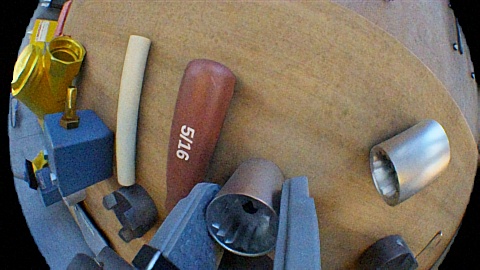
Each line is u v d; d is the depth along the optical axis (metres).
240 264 0.085
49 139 0.075
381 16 0.699
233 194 0.062
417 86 0.069
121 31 0.127
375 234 0.087
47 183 0.195
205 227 0.068
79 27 0.161
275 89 0.096
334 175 0.093
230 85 0.084
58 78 0.115
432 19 0.514
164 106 0.119
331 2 0.079
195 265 0.054
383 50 0.074
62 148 0.082
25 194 0.159
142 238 0.160
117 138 0.115
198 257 0.058
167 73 0.115
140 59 0.107
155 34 0.115
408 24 0.632
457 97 0.520
